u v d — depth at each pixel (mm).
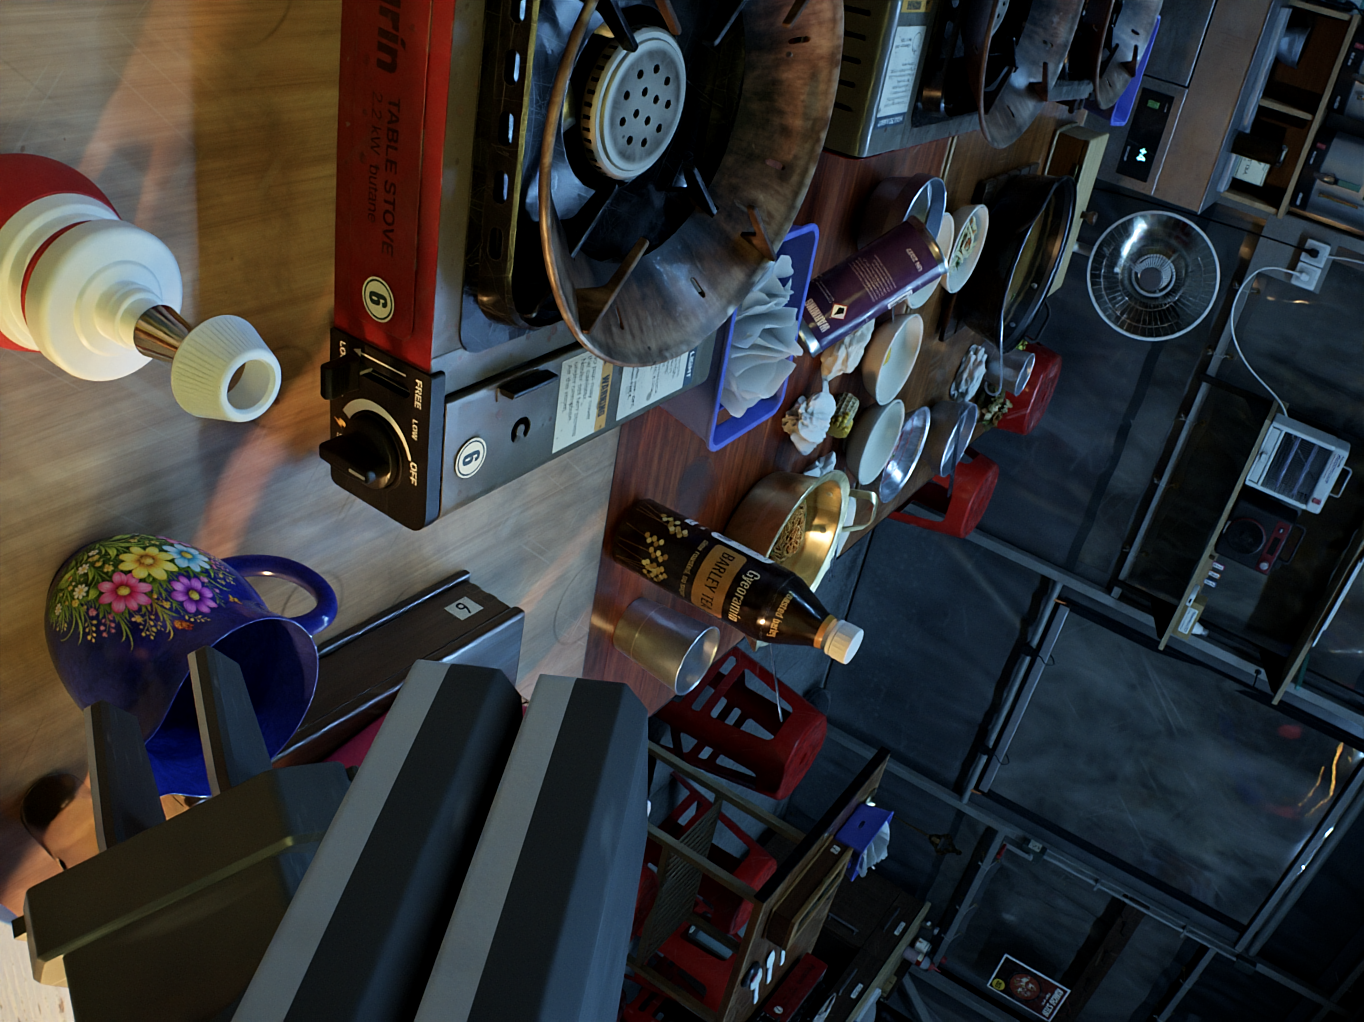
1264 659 3655
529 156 560
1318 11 2711
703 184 647
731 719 4090
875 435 1526
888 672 4779
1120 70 1382
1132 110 2802
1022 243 1478
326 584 569
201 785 496
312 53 514
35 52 402
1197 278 3224
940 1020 6992
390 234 535
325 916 67
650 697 1290
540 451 667
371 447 591
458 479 610
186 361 330
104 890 303
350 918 67
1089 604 4086
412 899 69
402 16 479
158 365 519
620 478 1005
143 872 303
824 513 1370
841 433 1356
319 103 532
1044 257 1718
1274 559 3383
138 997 288
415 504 601
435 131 495
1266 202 3017
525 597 913
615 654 1158
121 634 466
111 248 359
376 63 499
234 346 332
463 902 68
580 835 74
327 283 590
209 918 296
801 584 974
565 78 458
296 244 560
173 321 352
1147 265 3307
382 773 78
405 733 82
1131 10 1368
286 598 669
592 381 681
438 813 75
